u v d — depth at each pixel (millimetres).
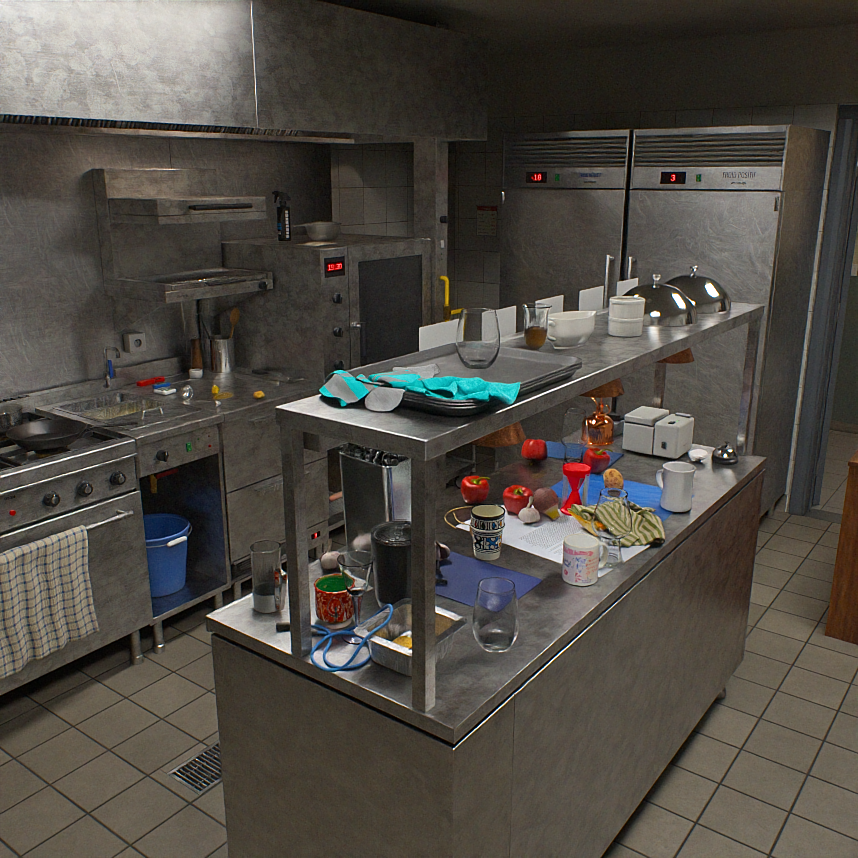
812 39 4151
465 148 5448
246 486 3549
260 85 2895
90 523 2948
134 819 2487
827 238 4293
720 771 2688
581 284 4337
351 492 2002
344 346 3893
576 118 4960
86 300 3604
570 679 1815
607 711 2027
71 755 2760
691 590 2405
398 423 1434
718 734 2865
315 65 3079
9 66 2228
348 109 3250
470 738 1500
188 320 4041
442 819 1516
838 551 3369
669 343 2115
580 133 4162
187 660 3298
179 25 2609
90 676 3195
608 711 2032
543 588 1938
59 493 2859
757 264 3803
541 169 4328
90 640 3028
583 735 1929
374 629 1617
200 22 2666
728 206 3821
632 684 2138
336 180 4676
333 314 3798
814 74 4180
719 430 4077
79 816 2498
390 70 3402
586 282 4318
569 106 4969
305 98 3067
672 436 2779
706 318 2473
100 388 3648
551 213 4348
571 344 2034
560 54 4931
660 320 2329
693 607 2448
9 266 3319
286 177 4382
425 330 1905
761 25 4087
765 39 4275
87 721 2931
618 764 2154
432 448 1361
